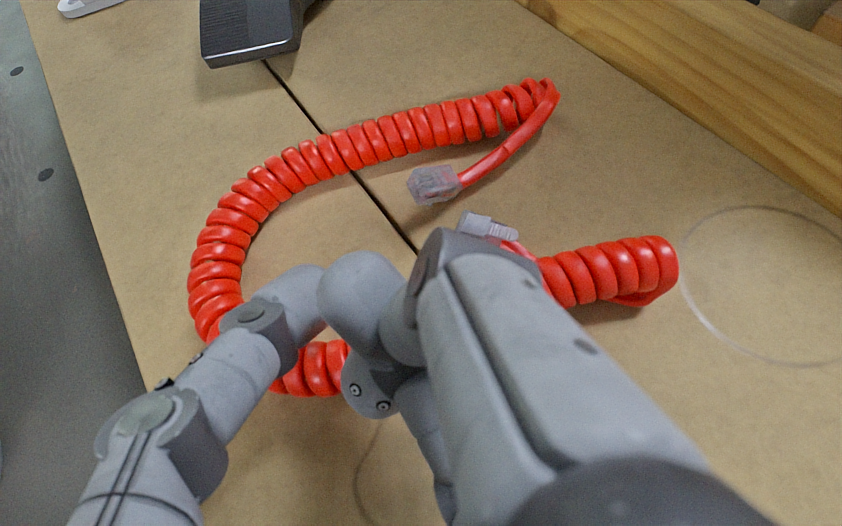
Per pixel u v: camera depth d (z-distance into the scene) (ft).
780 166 0.550
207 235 0.549
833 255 0.499
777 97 0.506
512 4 0.780
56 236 0.868
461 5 0.798
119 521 0.201
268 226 0.622
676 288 0.505
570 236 0.553
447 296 0.178
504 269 0.186
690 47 0.561
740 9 0.525
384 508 0.440
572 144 0.620
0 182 0.963
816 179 0.522
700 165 0.577
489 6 0.786
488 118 0.593
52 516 0.623
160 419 0.254
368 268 0.306
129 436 0.245
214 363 0.302
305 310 0.377
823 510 0.394
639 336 0.485
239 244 0.568
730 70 0.534
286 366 0.363
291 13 0.710
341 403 0.494
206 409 0.277
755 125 0.547
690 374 0.461
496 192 0.599
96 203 0.686
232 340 0.324
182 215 0.652
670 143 0.599
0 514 0.634
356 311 0.300
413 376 0.318
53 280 0.818
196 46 0.845
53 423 0.688
